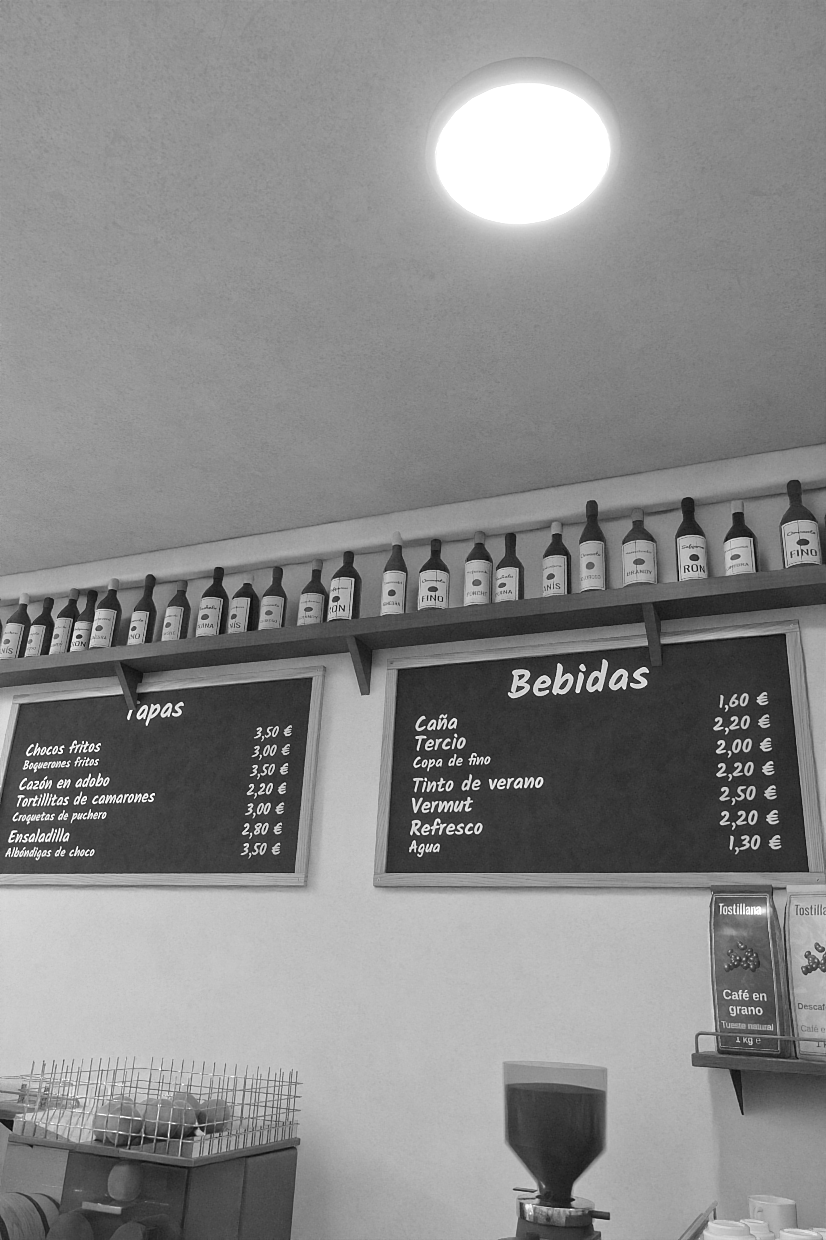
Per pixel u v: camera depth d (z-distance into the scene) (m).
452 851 2.275
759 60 1.340
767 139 1.459
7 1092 2.310
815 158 1.487
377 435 2.281
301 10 1.305
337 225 1.666
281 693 2.634
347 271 1.770
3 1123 2.372
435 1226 2.007
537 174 1.506
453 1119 2.068
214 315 1.905
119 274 1.809
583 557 2.315
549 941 2.121
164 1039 2.411
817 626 2.134
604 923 2.089
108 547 2.943
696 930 2.010
